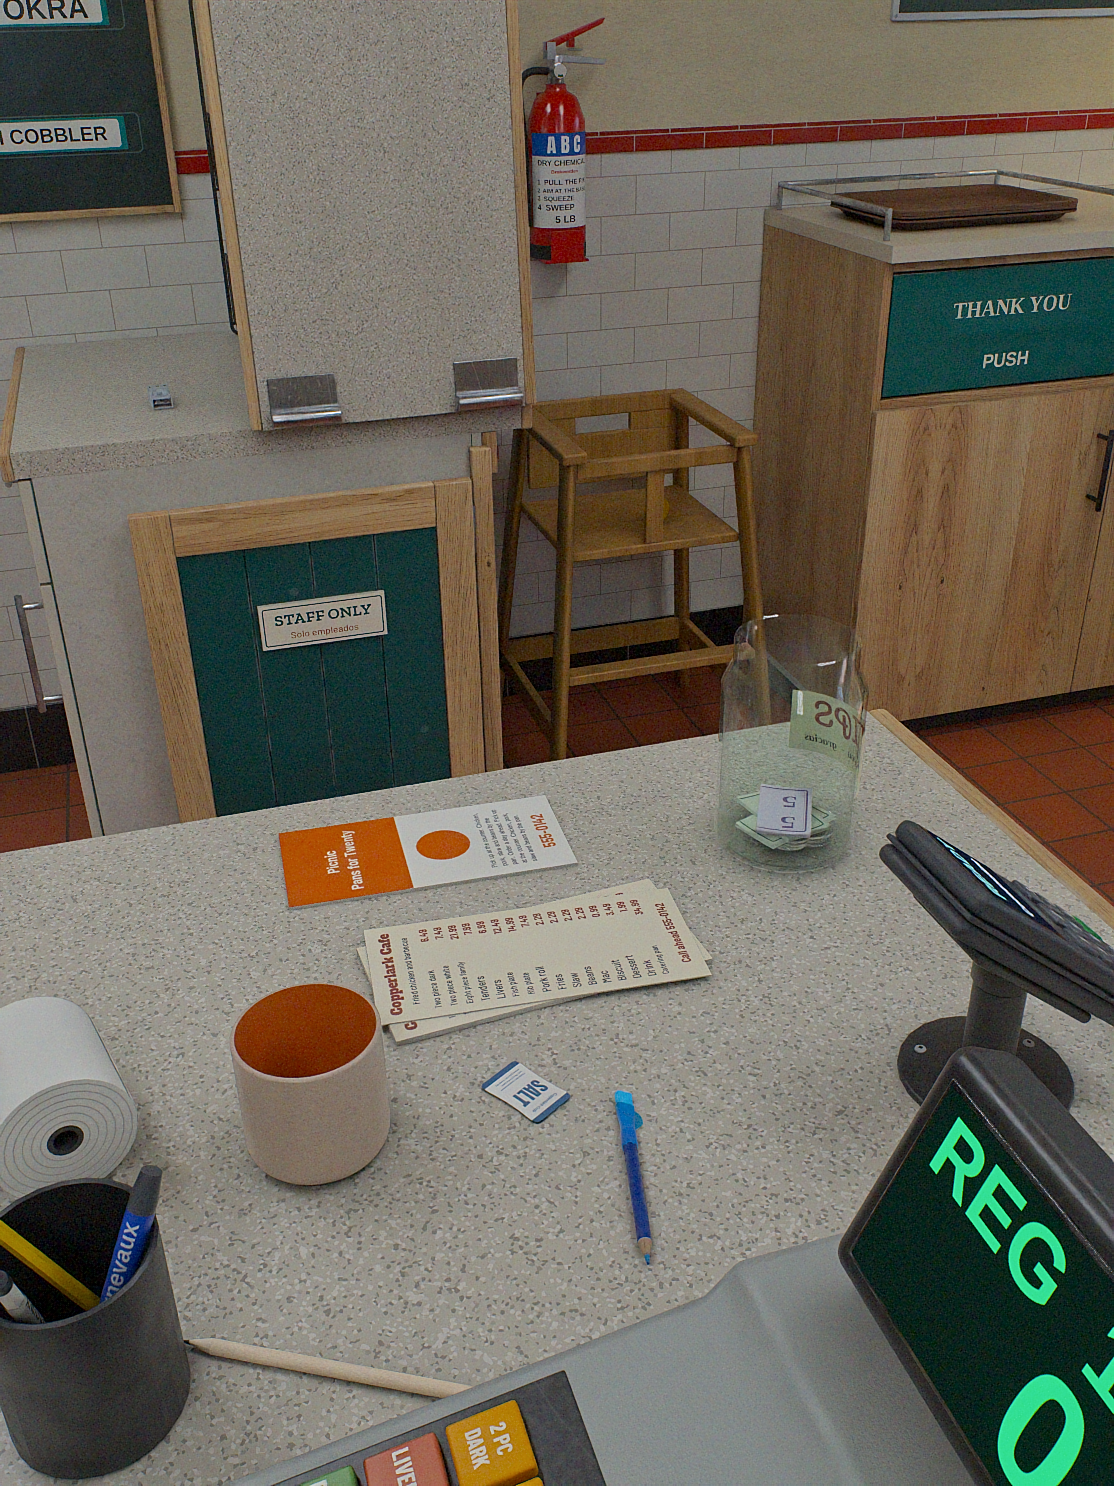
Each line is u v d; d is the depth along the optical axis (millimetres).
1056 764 2914
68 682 2137
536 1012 856
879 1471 398
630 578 3201
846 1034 833
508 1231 704
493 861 1001
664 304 2923
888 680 2881
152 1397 590
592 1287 673
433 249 1988
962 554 2789
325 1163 719
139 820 2279
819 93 2816
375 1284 676
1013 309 2592
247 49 1822
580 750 3004
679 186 2818
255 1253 695
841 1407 416
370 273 1975
